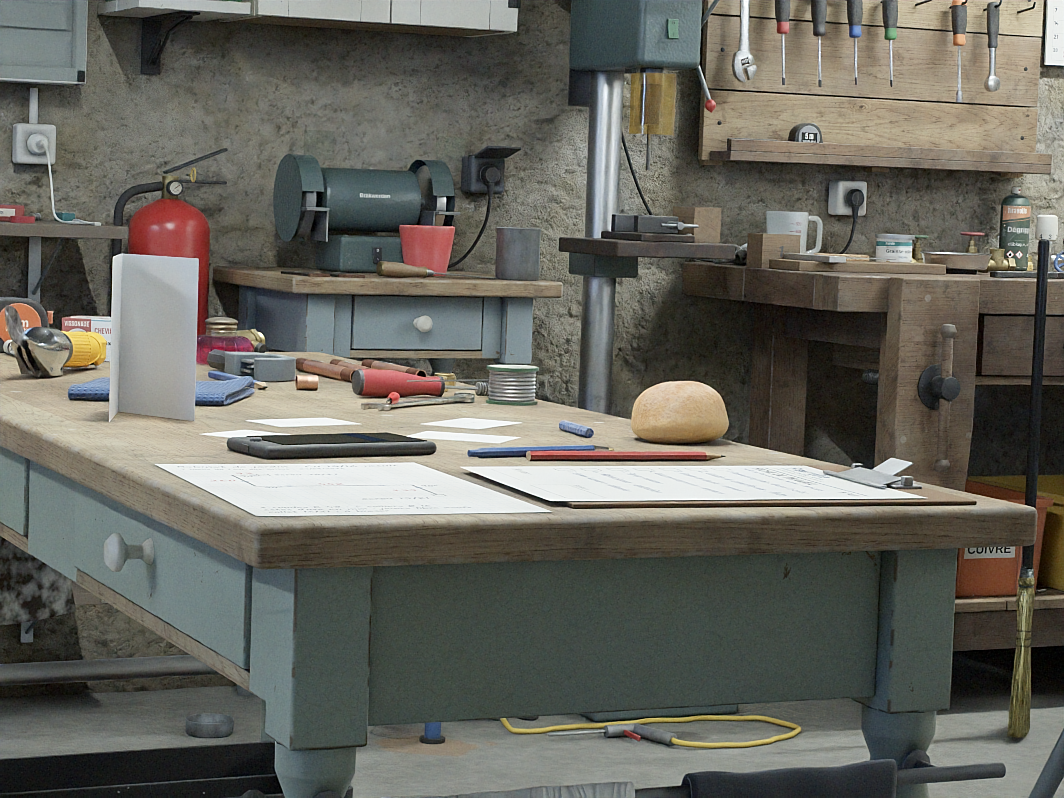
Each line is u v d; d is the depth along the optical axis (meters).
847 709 5.092
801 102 5.467
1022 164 5.611
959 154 5.540
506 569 1.762
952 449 4.922
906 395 4.867
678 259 5.434
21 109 4.823
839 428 5.638
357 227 4.908
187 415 2.302
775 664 1.859
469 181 5.155
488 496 1.808
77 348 2.785
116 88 4.897
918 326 4.865
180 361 2.305
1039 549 5.173
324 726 1.696
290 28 5.032
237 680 1.856
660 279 5.416
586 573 1.788
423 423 2.352
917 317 4.862
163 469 1.909
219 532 1.691
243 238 5.027
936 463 4.869
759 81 5.420
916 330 4.864
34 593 3.144
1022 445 5.857
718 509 1.787
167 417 2.320
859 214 5.554
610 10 5.010
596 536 1.721
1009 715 4.865
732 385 5.511
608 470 1.976
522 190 5.266
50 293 4.873
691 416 2.231
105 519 2.180
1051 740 4.865
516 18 4.961
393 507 1.729
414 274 4.710
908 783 1.854
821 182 5.558
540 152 5.278
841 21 5.491
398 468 1.966
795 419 5.421
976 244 5.752
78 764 3.103
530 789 1.730
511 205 5.257
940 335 4.887
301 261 5.088
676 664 1.824
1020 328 5.040
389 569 1.725
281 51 5.030
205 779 3.036
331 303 4.629
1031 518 1.869
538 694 1.780
